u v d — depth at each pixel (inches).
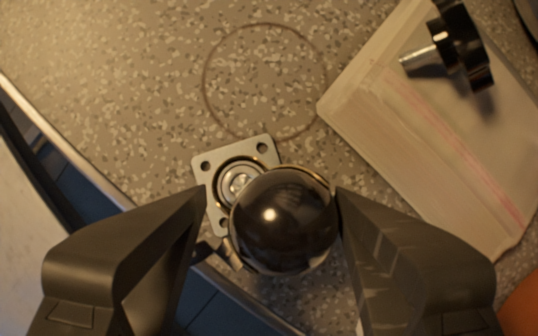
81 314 2.69
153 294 4.25
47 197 11.57
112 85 6.54
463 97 6.31
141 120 6.59
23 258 11.02
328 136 6.83
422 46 5.72
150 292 4.27
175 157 6.64
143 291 4.27
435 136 6.29
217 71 6.68
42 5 6.40
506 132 6.40
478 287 2.72
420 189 6.52
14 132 12.40
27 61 6.39
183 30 6.63
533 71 7.19
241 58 6.71
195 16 6.64
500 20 7.11
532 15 6.04
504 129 6.39
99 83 6.52
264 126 6.75
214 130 6.68
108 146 6.55
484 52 4.64
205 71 6.66
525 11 6.25
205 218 6.68
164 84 6.61
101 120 6.54
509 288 7.17
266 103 6.74
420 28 6.27
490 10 7.09
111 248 3.13
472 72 4.94
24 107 6.40
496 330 2.50
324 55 6.81
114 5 6.52
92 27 6.50
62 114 6.47
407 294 3.06
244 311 42.21
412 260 3.02
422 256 3.08
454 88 6.31
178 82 6.63
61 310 2.69
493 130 6.37
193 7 6.64
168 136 6.63
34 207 11.06
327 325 6.86
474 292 2.71
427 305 2.71
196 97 6.66
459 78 6.32
